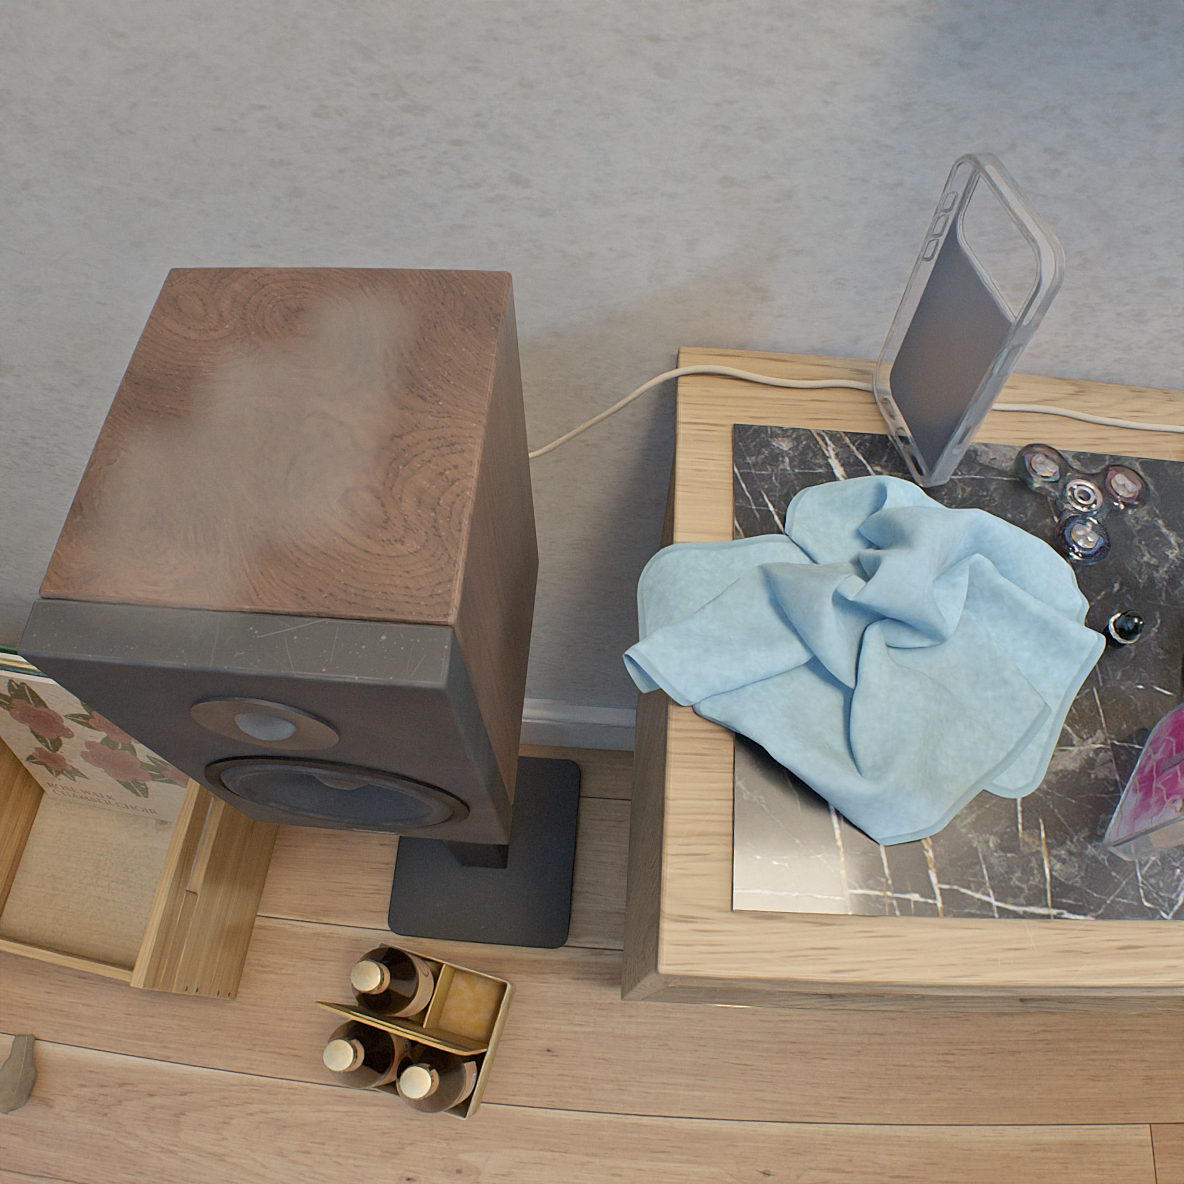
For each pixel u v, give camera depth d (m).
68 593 0.339
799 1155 0.995
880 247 0.458
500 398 0.411
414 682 0.323
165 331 0.402
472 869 1.135
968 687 0.421
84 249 0.489
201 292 0.414
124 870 1.137
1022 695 0.411
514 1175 0.987
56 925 1.101
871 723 0.400
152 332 0.402
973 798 0.402
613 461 0.655
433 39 0.369
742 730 0.403
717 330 0.526
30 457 0.695
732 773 0.412
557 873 1.133
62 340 0.563
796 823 0.398
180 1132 1.001
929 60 0.359
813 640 0.408
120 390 0.386
